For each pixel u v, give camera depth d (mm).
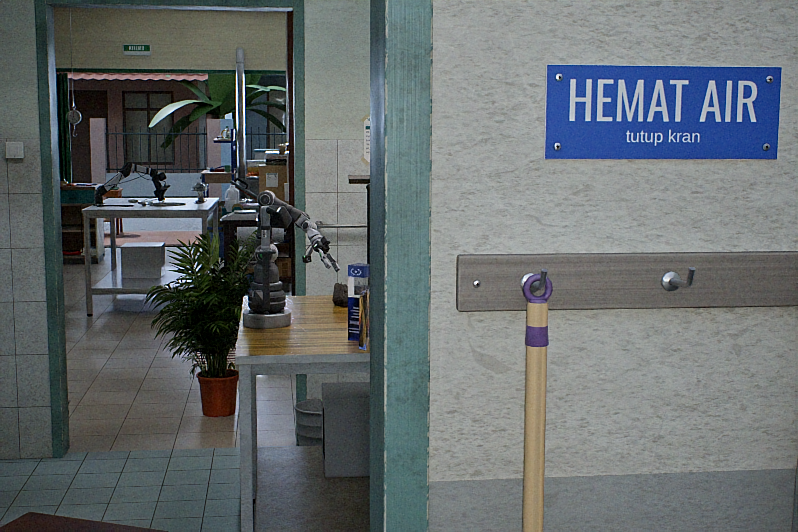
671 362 1186
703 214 1168
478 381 1162
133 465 4968
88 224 8605
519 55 1120
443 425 1164
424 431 1154
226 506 4448
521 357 1165
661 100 1141
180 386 6441
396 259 1125
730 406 1202
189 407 5973
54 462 5006
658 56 1138
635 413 1189
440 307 1146
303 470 4198
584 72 1127
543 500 1132
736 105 1151
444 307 1147
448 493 1176
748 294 1169
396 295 1131
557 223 1149
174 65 13150
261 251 3404
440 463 1170
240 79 13105
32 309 4970
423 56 1100
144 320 8547
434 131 1120
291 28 9144
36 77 4835
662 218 1163
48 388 5028
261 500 3865
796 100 1163
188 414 5831
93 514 4350
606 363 1177
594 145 1138
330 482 4060
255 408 4429
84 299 9526
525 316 1159
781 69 1152
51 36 4902
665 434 1197
